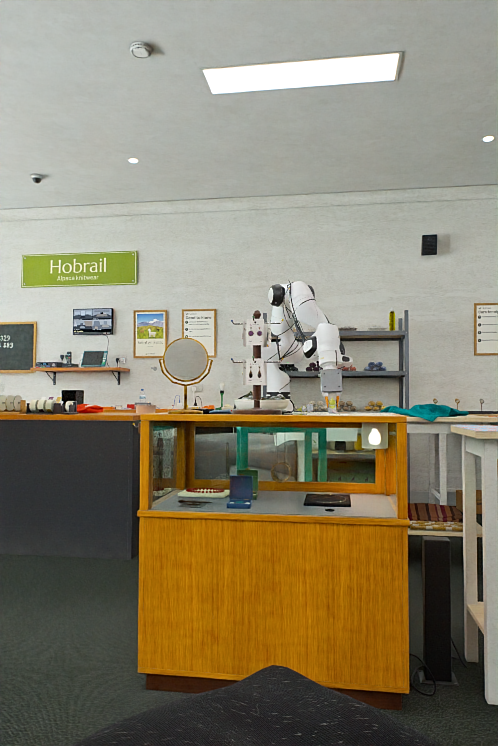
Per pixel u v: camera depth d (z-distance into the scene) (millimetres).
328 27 3144
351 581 1856
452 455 5457
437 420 3377
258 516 1904
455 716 1812
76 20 3093
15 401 3763
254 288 5817
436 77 3628
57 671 2102
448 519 3643
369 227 5671
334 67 3513
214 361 5845
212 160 4900
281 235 5799
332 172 5150
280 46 3315
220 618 1914
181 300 5926
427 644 2040
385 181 5358
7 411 3901
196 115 4124
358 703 330
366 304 5642
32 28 3161
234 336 5826
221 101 3929
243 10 3009
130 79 3662
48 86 3748
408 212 5621
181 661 1927
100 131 4376
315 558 1876
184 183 5424
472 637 2190
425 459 5493
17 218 6230
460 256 5528
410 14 3036
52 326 6127
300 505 2065
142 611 1955
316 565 1875
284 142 4552
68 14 3045
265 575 1898
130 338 5990
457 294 5517
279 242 5799
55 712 1827
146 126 4293
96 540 3605
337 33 3196
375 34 3203
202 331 5860
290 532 1892
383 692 1854
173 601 1940
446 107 4000
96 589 3008
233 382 5806
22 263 6177
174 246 5963
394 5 2967
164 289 5959
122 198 5835
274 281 5789
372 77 3621
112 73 3596
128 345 5990
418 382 5534
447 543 2045
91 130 4360
